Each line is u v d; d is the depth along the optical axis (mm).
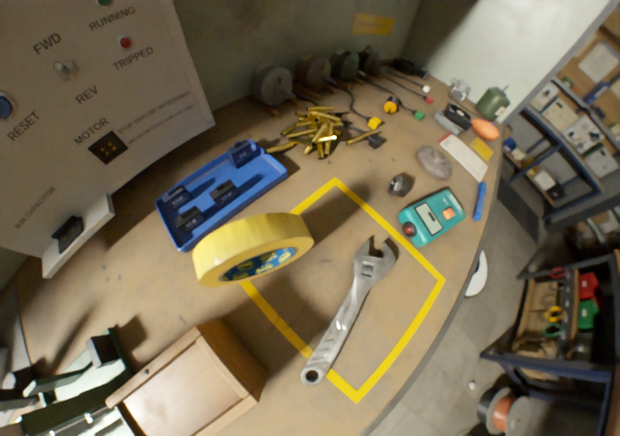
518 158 1531
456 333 905
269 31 284
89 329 150
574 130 851
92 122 117
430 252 241
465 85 498
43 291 151
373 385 164
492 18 296
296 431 137
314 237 239
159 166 276
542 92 943
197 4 166
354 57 382
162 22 102
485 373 769
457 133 380
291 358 175
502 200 1463
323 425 141
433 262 235
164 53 128
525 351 661
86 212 163
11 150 59
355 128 335
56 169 108
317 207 259
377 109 394
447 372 795
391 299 210
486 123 380
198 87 188
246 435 129
